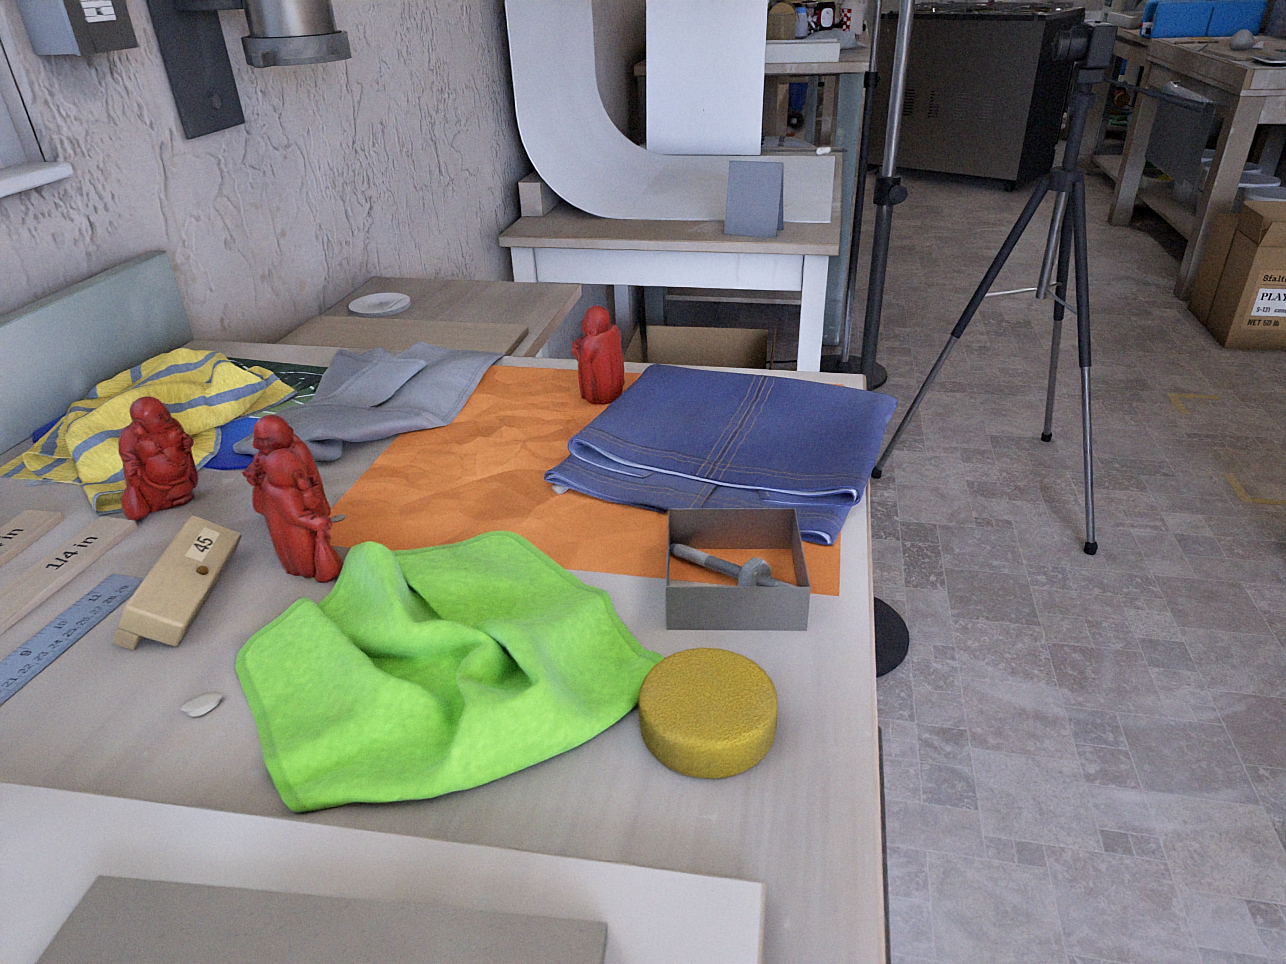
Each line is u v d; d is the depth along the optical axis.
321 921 0.318
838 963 0.320
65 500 0.620
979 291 1.984
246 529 0.580
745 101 2.210
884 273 1.378
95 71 0.787
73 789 0.400
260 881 0.342
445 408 0.719
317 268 1.155
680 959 0.310
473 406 0.727
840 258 2.888
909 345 3.026
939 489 2.226
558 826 0.374
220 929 0.317
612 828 0.372
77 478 0.641
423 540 0.561
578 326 2.418
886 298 3.433
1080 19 4.682
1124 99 5.594
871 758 0.399
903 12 1.190
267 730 0.423
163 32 0.853
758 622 0.474
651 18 2.180
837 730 0.414
